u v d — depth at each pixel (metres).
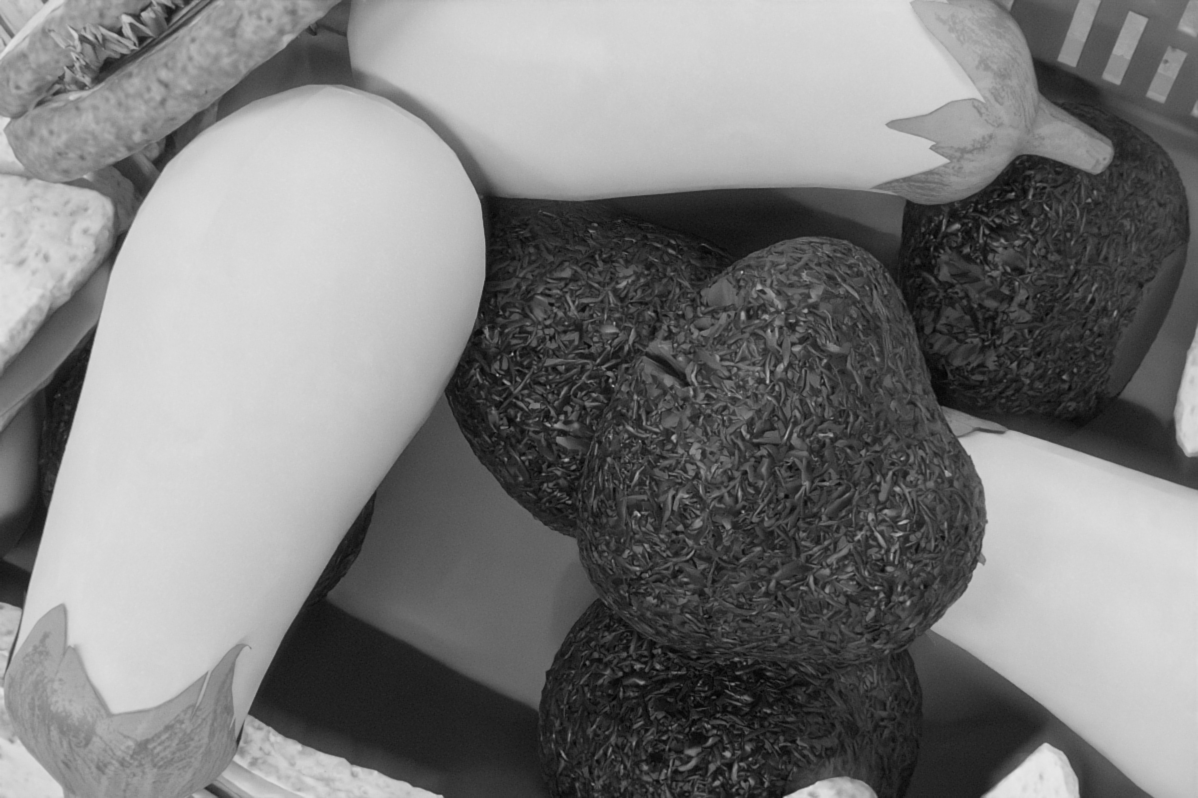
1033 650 0.396
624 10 0.373
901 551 0.348
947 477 0.356
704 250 0.406
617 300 0.395
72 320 0.408
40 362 0.401
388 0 0.387
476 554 0.467
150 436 0.335
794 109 0.379
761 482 0.339
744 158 0.389
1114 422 0.474
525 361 0.393
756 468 0.338
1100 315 0.421
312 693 0.456
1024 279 0.409
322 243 0.343
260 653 0.346
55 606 0.331
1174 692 0.381
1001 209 0.407
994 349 0.416
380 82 0.393
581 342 0.393
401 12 0.384
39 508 0.475
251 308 0.338
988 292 0.414
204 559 0.332
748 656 0.367
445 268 0.359
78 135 0.371
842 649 0.356
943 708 0.449
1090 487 0.398
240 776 0.377
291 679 0.457
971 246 0.409
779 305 0.346
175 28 0.372
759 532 0.342
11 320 0.378
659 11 0.374
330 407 0.344
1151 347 0.481
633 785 0.381
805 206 0.499
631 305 0.395
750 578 0.346
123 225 0.412
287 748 0.389
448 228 0.361
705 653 0.367
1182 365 0.479
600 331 0.393
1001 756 0.444
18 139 0.378
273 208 0.343
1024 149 0.399
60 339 0.405
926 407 0.363
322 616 0.463
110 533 0.331
